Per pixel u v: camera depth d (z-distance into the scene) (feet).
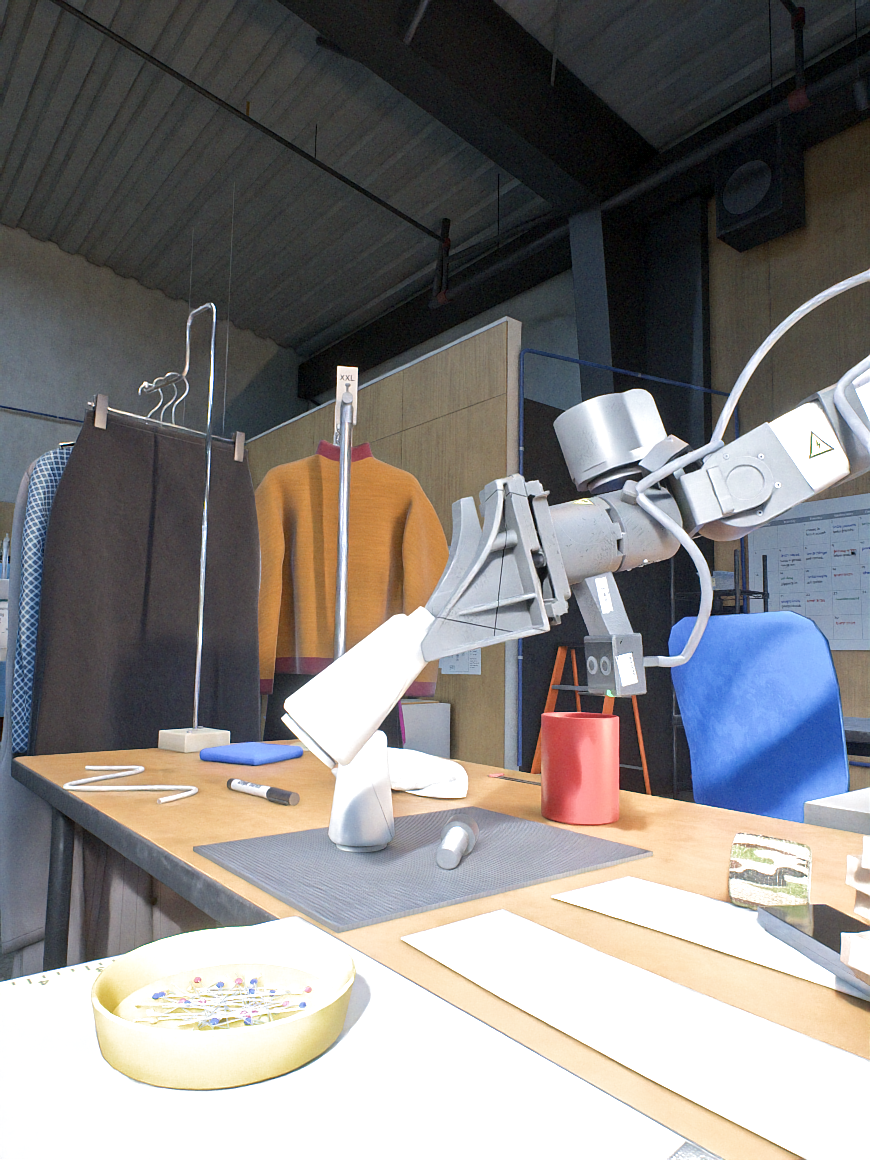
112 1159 0.759
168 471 4.847
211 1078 0.870
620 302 19.288
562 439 1.825
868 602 15.157
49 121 21.635
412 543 7.377
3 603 9.751
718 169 17.219
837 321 16.068
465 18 16.471
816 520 16.079
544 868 2.018
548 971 1.372
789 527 16.522
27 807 4.391
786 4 14.542
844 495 15.695
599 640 1.749
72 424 27.963
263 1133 0.805
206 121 20.891
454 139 20.623
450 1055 0.968
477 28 16.684
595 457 1.754
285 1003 1.028
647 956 1.468
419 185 22.359
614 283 19.183
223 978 1.122
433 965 1.408
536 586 1.562
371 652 1.546
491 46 16.926
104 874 4.798
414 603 7.298
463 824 2.121
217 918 1.869
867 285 15.646
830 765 4.344
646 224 19.914
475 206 23.136
